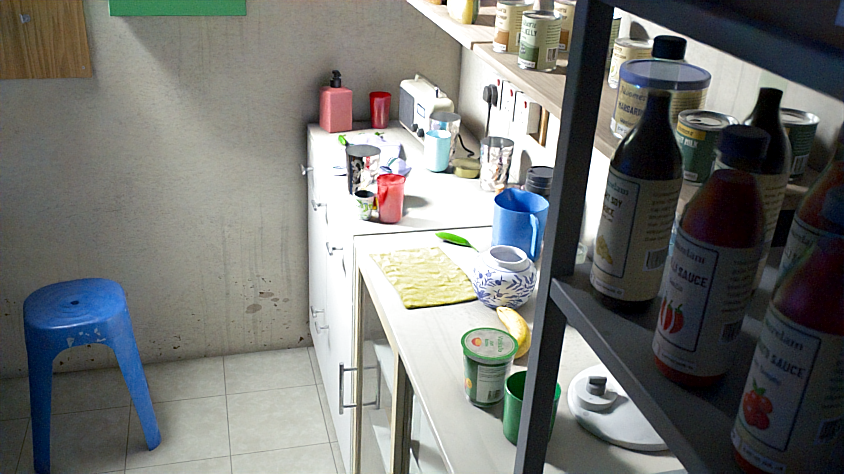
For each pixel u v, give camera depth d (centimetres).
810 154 112.8
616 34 153.5
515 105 206.8
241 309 280.8
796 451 59.5
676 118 114.3
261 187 262.4
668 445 69.3
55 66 229.0
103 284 240.2
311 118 256.3
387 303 159.3
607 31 78.9
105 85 235.9
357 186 199.9
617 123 119.4
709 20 59.4
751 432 61.4
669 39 73.9
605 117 128.6
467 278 168.8
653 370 75.5
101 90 236.3
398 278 167.4
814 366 56.3
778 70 52.7
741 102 126.4
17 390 264.3
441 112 230.9
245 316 282.5
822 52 49.1
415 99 238.0
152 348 278.8
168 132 246.8
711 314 69.1
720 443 66.6
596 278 84.6
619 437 124.4
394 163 219.3
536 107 198.0
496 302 157.3
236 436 249.5
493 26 187.7
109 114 239.9
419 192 209.8
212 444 245.8
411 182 215.6
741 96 126.3
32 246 252.0
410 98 241.3
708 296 68.5
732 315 69.4
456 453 121.4
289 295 283.1
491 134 237.6
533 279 157.3
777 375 58.3
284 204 267.2
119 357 228.6
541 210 178.9
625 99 116.9
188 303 274.6
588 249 181.6
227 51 240.4
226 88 245.2
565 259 90.1
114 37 230.7
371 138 239.4
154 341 277.8
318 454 244.1
